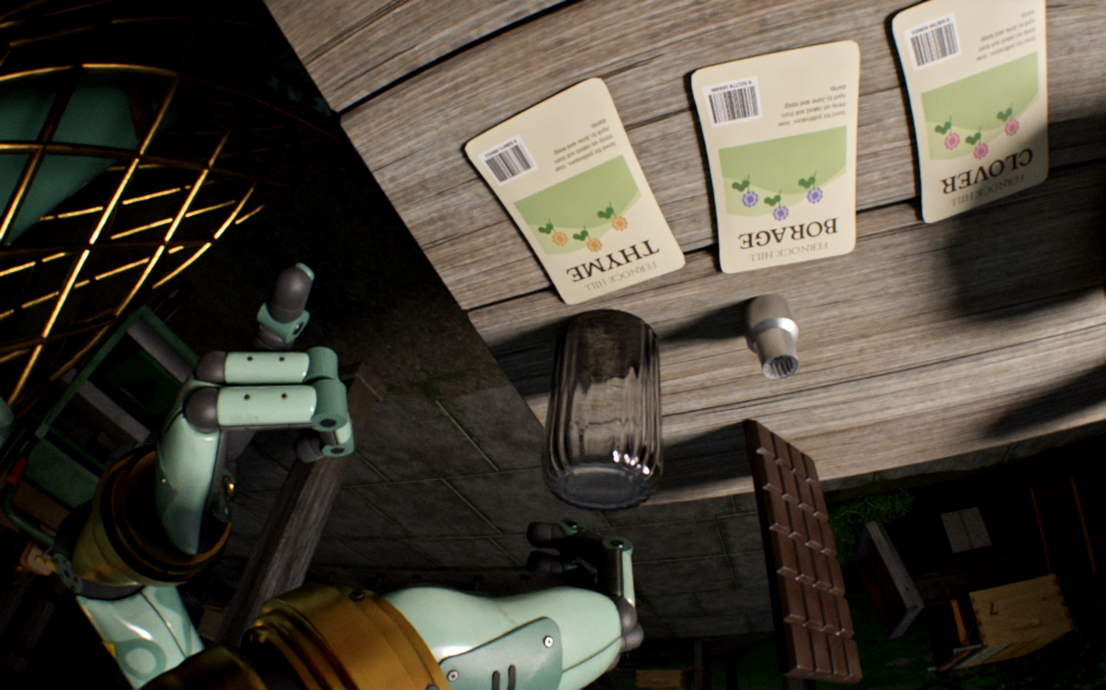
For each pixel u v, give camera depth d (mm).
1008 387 293
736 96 190
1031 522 1997
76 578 176
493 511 2283
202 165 348
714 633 3628
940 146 187
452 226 258
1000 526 2044
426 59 196
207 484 150
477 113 212
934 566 2065
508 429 1766
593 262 260
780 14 166
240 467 2366
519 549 2600
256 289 1397
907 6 153
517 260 269
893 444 353
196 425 137
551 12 185
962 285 241
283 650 87
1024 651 1610
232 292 1418
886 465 375
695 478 412
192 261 403
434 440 1880
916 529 2090
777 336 248
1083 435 1466
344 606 99
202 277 1384
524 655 125
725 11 169
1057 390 289
